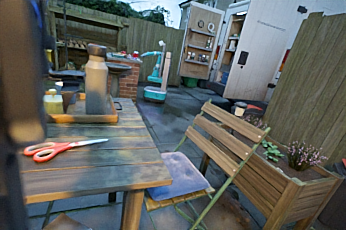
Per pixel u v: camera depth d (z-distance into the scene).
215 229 1.153
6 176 0.081
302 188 0.800
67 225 0.388
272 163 1.015
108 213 1.127
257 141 0.736
